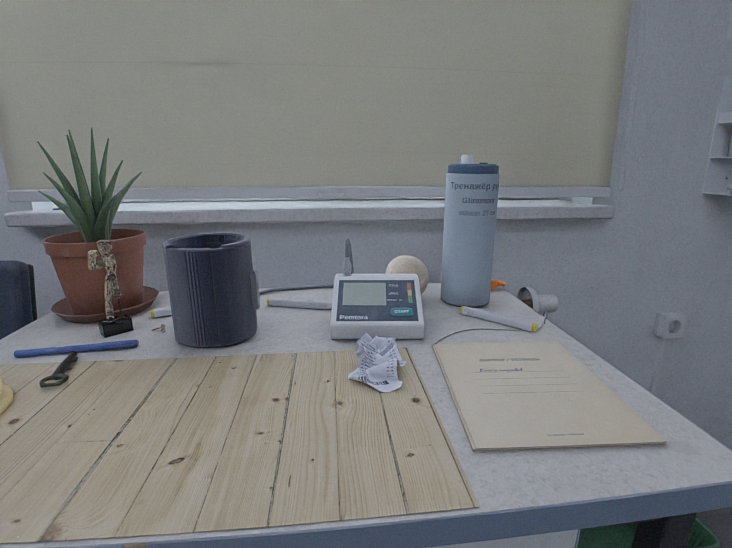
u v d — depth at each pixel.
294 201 1.027
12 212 0.806
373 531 0.263
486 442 0.336
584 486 0.293
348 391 0.419
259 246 0.920
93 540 0.246
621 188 0.985
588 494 0.286
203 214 0.839
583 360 0.487
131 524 0.258
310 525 0.261
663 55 0.911
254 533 0.255
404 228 0.948
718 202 1.027
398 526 0.264
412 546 0.270
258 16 0.785
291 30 0.798
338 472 0.307
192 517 0.265
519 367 0.462
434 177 0.907
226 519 0.264
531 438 0.341
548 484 0.295
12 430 0.348
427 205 0.934
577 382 0.429
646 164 0.976
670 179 0.994
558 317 1.058
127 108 0.798
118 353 0.500
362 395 0.411
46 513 0.264
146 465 0.311
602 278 1.044
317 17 0.797
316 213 0.866
